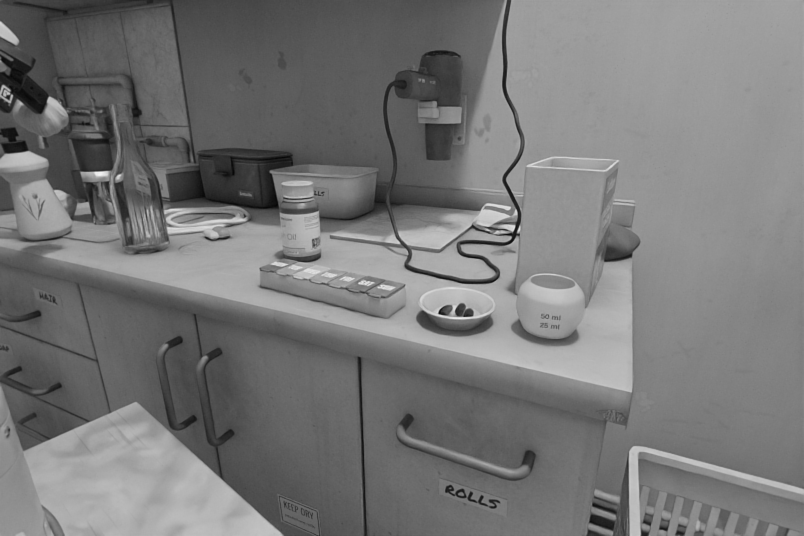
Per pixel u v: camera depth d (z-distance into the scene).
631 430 0.980
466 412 0.443
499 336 0.429
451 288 0.495
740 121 0.745
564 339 0.425
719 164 0.774
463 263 0.638
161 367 0.585
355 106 1.035
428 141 0.872
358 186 0.883
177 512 0.434
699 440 0.925
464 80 0.914
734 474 0.725
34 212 0.713
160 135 1.320
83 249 0.689
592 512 1.046
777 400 0.842
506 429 0.429
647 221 0.847
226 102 1.191
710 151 0.774
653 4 0.749
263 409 0.577
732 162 0.766
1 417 0.295
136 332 0.650
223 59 1.155
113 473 0.480
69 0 1.218
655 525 0.817
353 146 1.068
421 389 0.459
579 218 0.468
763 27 0.699
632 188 0.842
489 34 0.869
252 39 1.100
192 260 0.642
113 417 0.568
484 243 0.733
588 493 0.411
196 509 0.438
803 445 0.846
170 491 0.458
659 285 0.871
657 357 0.912
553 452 0.414
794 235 0.759
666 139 0.796
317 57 1.040
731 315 0.834
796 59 0.694
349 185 0.860
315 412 0.537
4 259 0.714
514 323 0.456
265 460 0.608
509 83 0.880
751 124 0.740
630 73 0.790
